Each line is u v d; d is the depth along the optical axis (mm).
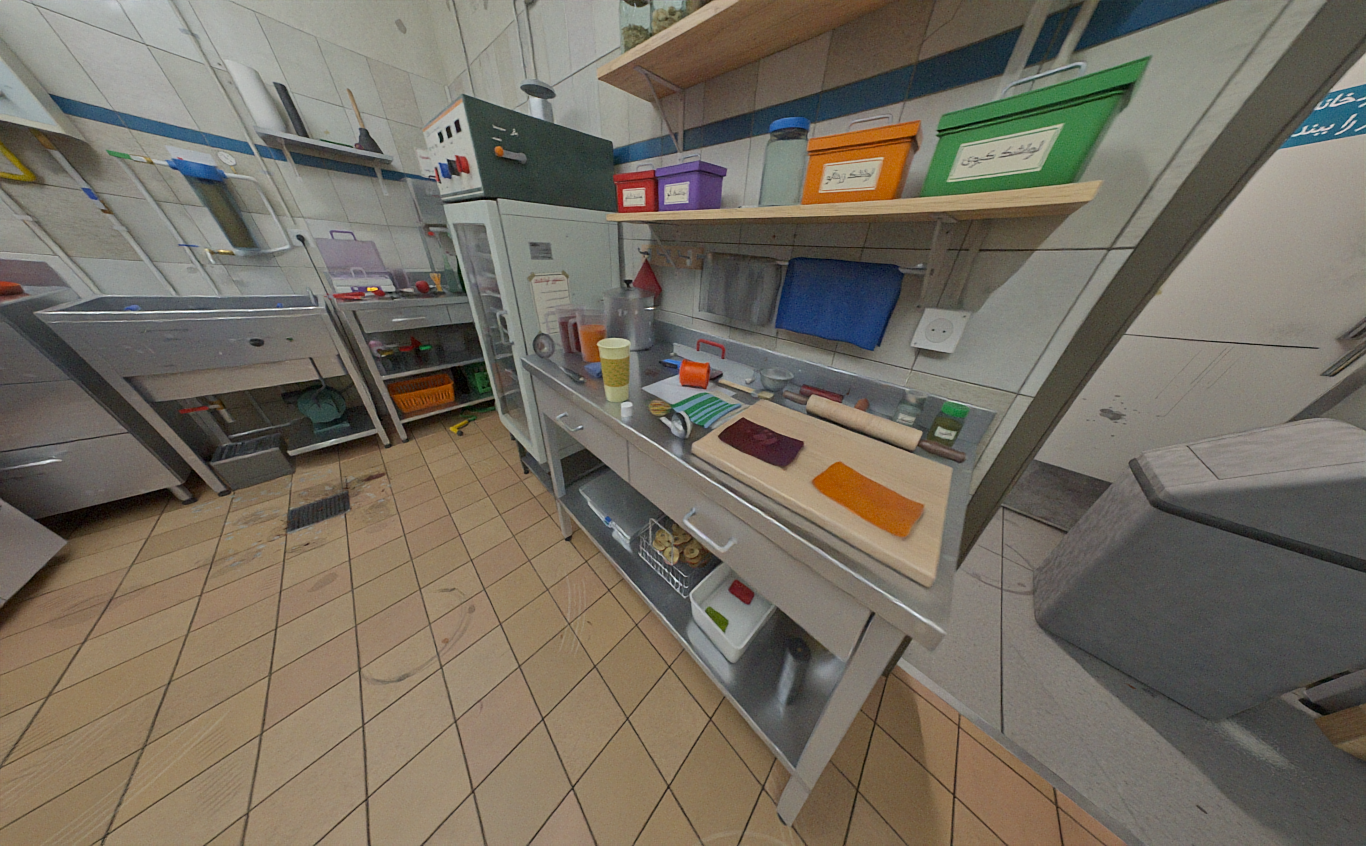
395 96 2134
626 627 1255
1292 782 1040
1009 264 652
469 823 842
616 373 832
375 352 2335
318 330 1825
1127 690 1178
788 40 776
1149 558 1083
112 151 1595
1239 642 1032
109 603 1327
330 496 1812
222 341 1632
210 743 980
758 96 883
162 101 1682
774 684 866
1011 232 639
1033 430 694
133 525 1634
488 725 998
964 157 537
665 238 1270
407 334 2546
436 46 2195
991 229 655
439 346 2666
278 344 1747
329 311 2149
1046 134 476
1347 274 1199
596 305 1449
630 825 842
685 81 978
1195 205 518
